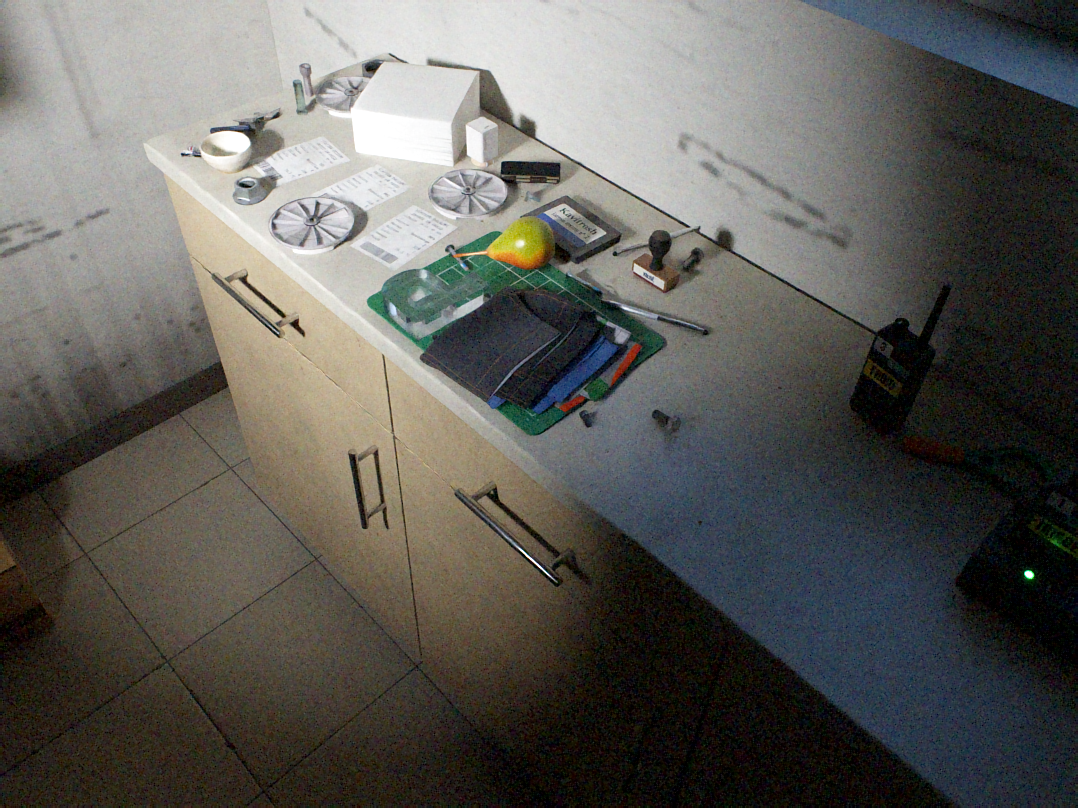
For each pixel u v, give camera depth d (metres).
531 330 1.041
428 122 1.283
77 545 1.907
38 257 1.737
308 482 1.622
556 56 1.283
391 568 1.516
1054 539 0.803
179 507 1.981
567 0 1.218
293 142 1.354
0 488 1.937
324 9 1.655
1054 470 0.948
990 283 0.977
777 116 1.067
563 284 1.144
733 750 0.962
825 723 0.814
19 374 1.838
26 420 1.904
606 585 0.989
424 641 1.581
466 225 1.228
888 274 1.062
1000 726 0.768
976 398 1.034
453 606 1.384
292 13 1.742
